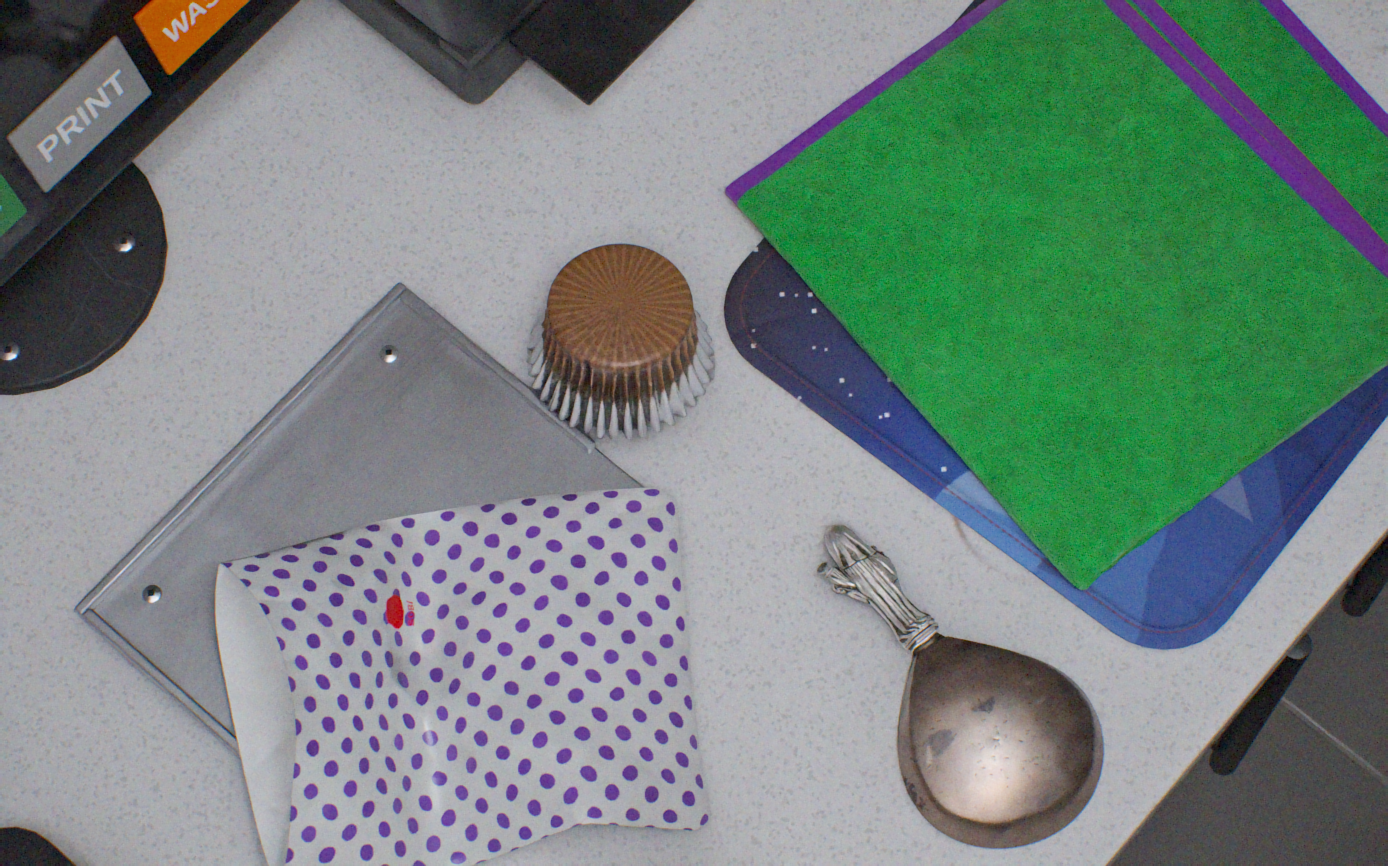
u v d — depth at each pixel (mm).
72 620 1033
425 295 1077
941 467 1049
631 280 1027
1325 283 1065
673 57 1112
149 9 977
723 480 1050
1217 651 1026
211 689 1020
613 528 1030
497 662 1008
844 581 1027
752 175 1084
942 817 997
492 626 1013
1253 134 1087
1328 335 1057
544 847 1002
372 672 998
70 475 1052
